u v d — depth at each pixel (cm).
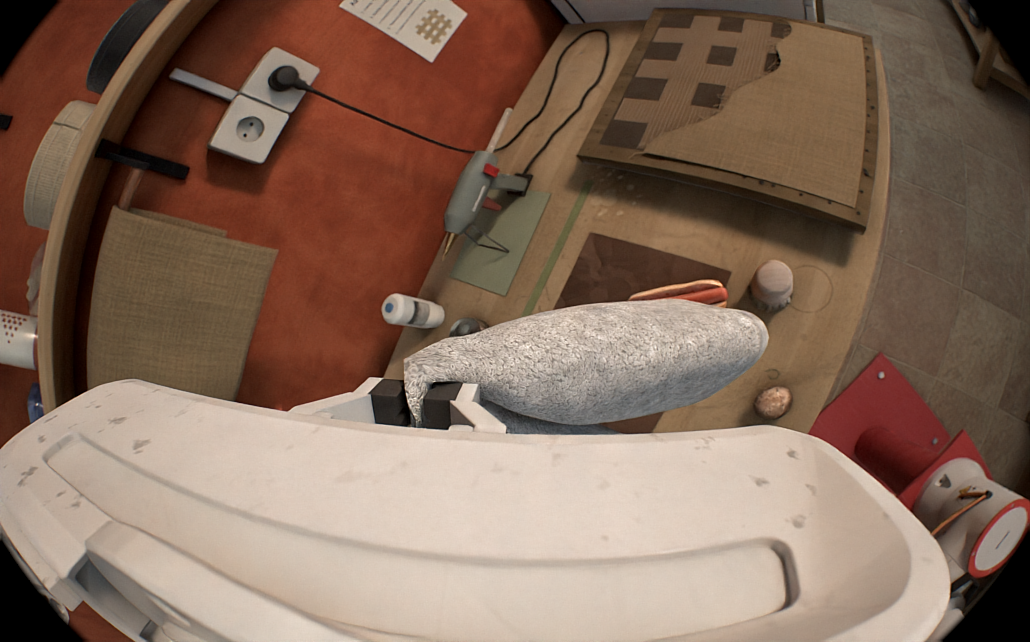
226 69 32.5
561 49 65.8
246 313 38.2
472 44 58.4
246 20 29.8
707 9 43.2
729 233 44.2
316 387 66.3
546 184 61.1
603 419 19.8
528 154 64.4
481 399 15.3
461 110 64.8
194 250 31.1
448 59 56.9
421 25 49.2
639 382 17.7
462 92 62.9
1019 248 39.6
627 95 49.6
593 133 51.7
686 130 43.0
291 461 5.9
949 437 50.6
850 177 31.2
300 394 64.0
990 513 10.8
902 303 68.8
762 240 41.6
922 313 64.4
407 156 61.6
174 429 6.1
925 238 65.0
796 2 33.5
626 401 18.6
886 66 67.4
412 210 67.6
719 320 20.6
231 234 44.8
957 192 56.4
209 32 27.1
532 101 66.7
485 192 55.3
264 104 36.8
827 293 36.1
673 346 18.1
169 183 34.5
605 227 54.1
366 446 6.8
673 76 45.8
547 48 71.6
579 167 58.3
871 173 29.6
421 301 63.8
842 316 34.6
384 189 61.3
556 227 58.5
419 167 64.4
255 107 36.0
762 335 20.6
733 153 39.7
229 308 36.3
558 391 15.1
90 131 14.7
